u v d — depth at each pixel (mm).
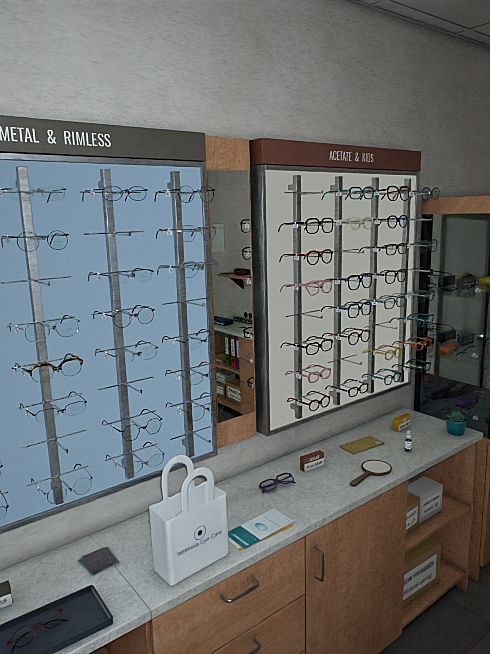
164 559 1405
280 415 2012
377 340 2319
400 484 1957
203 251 1684
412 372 2639
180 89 1618
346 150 2005
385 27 2145
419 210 2474
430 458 2084
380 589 1978
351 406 2374
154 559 1449
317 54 1940
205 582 1423
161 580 1429
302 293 1988
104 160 1433
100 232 1463
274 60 1823
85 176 1414
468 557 2445
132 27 1497
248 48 1749
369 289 2184
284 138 1902
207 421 1796
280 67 1843
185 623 1403
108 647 1634
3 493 1332
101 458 1568
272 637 1633
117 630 1270
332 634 1828
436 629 2265
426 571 2314
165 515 1473
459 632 2246
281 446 2130
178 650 1402
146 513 1754
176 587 1400
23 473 1429
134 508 1739
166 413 1688
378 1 2019
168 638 1375
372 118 2177
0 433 1376
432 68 2376
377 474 1956
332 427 2313
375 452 2149
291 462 2084
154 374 1639
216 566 1479
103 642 1250
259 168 1781
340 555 1789
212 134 1712
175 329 1662
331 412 2186
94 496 1564
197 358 1731
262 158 1762
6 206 1304
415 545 2136
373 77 2144
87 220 1435
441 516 2311
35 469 1448
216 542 1489
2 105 1321
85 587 1381
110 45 1466
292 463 2075
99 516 1663
